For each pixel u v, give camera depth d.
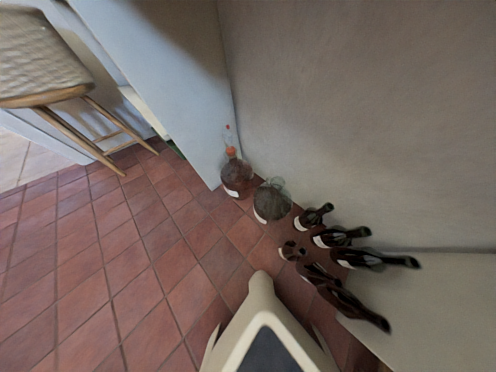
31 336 0.329
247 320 0.235
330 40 0.188
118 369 0.302
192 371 0.305
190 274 0.437
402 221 0.291
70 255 0.458
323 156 0.338
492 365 0.141
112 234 0.513
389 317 0.260
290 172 0.498
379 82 0.180
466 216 0.202
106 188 0.661
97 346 0.324
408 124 0.186
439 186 0.204
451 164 0.179
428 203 0.230
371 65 0.175
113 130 0.791
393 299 0.275
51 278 0.412
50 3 0.452
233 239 0.518
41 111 0.425
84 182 0.683
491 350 0.147
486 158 0.153
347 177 0.325
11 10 0.306
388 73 0.169
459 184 0.185
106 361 0.309
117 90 0.709
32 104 0.384
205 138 0.437
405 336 0.221
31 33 0.341
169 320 0.362
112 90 0.694
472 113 0.142
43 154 0.828
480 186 0.171
